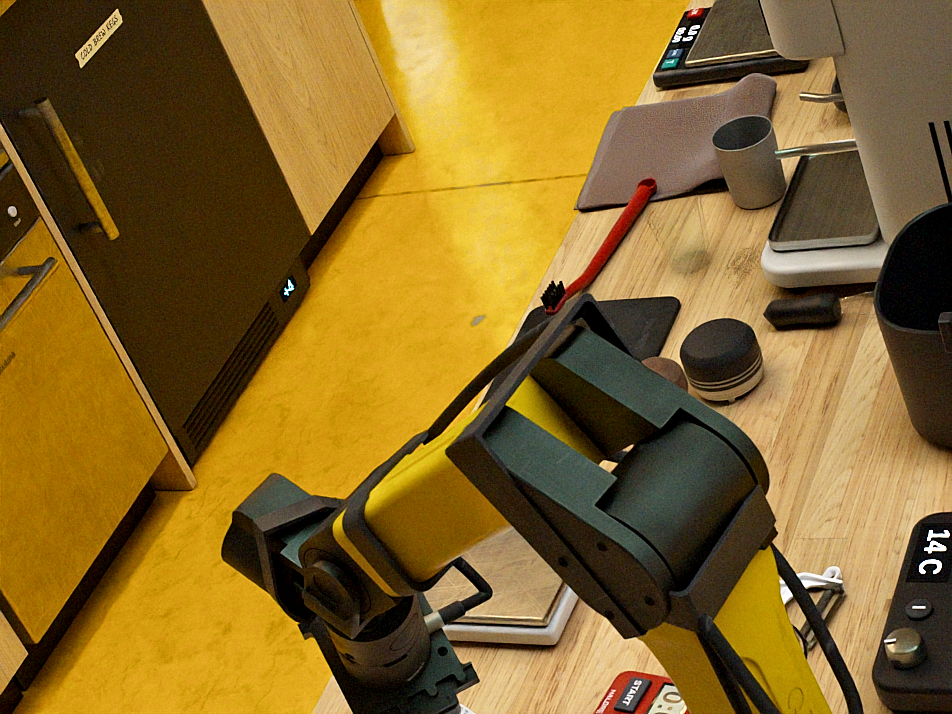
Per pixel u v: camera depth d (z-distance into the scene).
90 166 3.331
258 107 3.764
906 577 1.389
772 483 1.563
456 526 1.029
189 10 3.590
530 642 1.502
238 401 3.717
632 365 0.958
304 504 1.196
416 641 1.229
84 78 3.328
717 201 1.912
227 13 3.691
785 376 1.663
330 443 3.505
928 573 1.383
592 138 4.041
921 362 1.469
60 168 3.265
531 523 0.931
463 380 3.518
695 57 2.093
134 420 3.381
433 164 4.186
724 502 0.930
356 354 3.705
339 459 3.457
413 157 4.241
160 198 3.491
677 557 0.910
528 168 4.034
